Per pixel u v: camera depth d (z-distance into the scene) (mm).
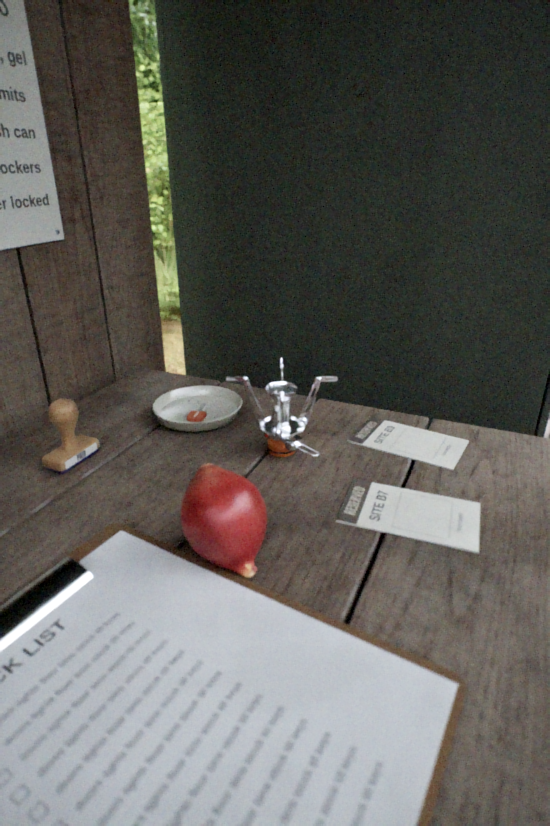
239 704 308
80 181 684
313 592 396
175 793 264
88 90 668
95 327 760
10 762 280
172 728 295
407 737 288
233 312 900
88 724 298
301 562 426
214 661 336
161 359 924
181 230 881
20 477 554
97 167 706
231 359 942
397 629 362
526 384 729
